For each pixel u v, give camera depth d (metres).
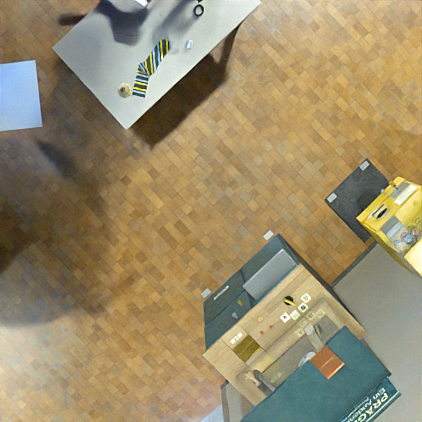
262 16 4.151
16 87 4.114
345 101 4.094
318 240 4.008
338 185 4.038
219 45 4.134
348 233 4.010
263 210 4.030
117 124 4.089
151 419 3.897
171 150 4.071
